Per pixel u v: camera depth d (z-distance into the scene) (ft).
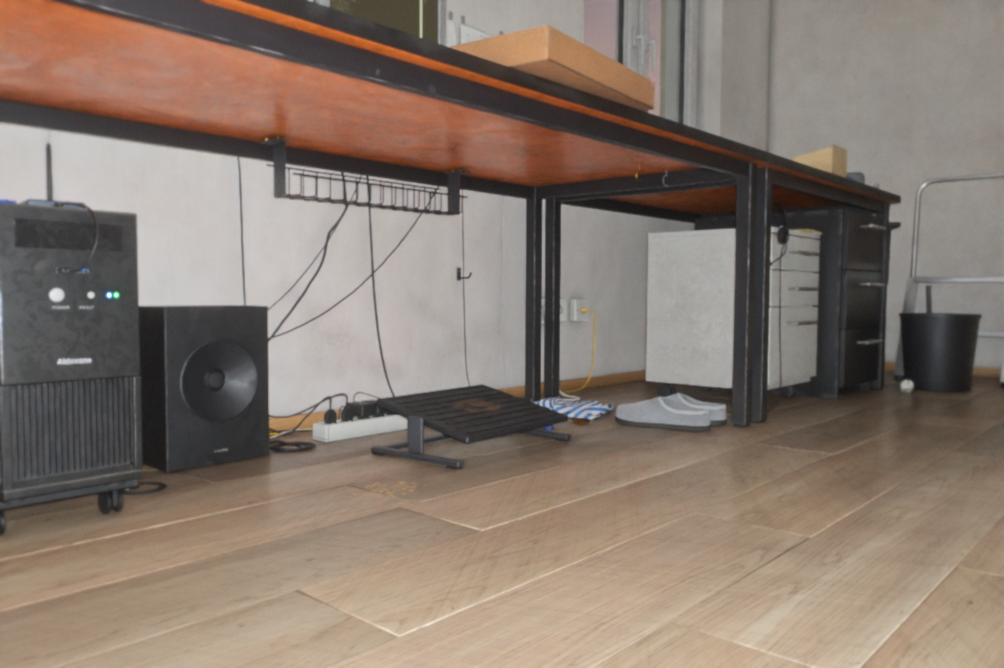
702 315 8.498
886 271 9.866
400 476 5.076
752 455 5.814
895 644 2.673
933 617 2.900
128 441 3.978
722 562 3.480
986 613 2.939
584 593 3.110
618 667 2.496
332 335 7.020
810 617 2.891
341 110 5.020
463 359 8.271
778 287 8.124
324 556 3.538
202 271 6.091
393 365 7.562
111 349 3.867
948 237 11.863
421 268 7.779
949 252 11.861
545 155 6.608
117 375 3.893
